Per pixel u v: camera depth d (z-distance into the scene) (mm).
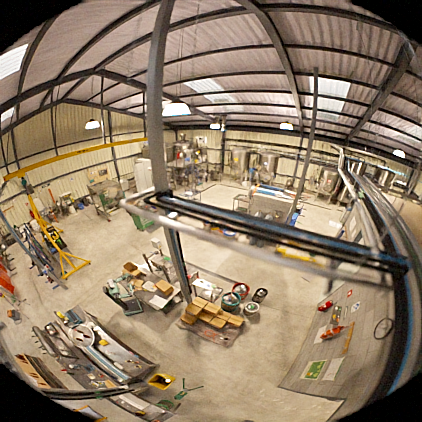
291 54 1944
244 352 2210
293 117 5929
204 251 5121
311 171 8870
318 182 8021
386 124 3372
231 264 4637
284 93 3879
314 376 919
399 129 3130
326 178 7453
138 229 6027
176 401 912
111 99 5678
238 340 2505
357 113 3709
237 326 2690
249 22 1086
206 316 2797
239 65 2929
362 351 718
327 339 1615
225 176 11870
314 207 7930
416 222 1848
